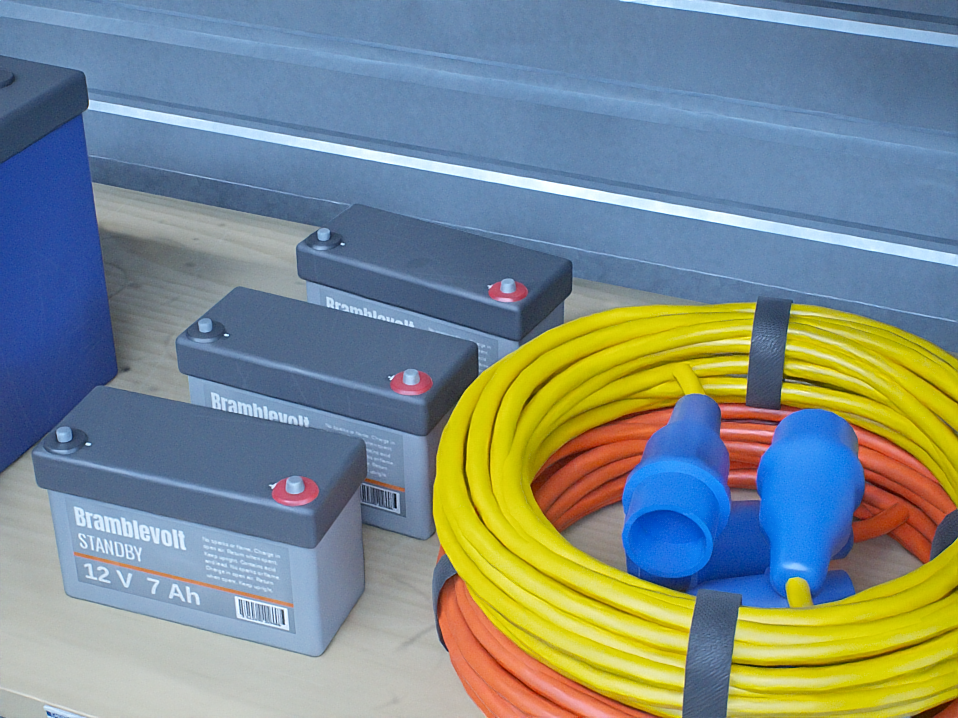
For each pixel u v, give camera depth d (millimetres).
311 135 1508
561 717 768
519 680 836
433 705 837
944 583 745
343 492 843
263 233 1244
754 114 1345
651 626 729
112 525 865
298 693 845
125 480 842
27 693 847
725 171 1363
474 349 934
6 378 983
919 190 1307
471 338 997
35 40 1572
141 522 857
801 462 826
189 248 1226
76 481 855
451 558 799
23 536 951
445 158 1465
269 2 1453
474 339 997
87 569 888
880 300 1364
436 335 942
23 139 946
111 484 847
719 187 1372
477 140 1439
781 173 1345
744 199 1368
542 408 872
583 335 911
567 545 763
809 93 1304
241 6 1466
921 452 893
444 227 1046
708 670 712
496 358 995
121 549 872
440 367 915
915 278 1343
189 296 1169
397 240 1033
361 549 889
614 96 1385
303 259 1032
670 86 1346
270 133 1524
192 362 946
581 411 904
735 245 1391
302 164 1522
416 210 1497
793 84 1305
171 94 1541
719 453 846
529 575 756
